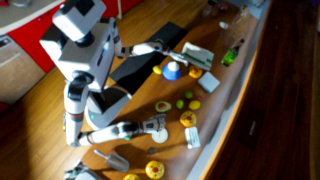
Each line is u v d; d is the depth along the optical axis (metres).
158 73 1.096
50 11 1.359
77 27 0.463
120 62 2.084
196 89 1.092
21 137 1.476
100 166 0.798
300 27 1.218
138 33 2.370
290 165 0.624
